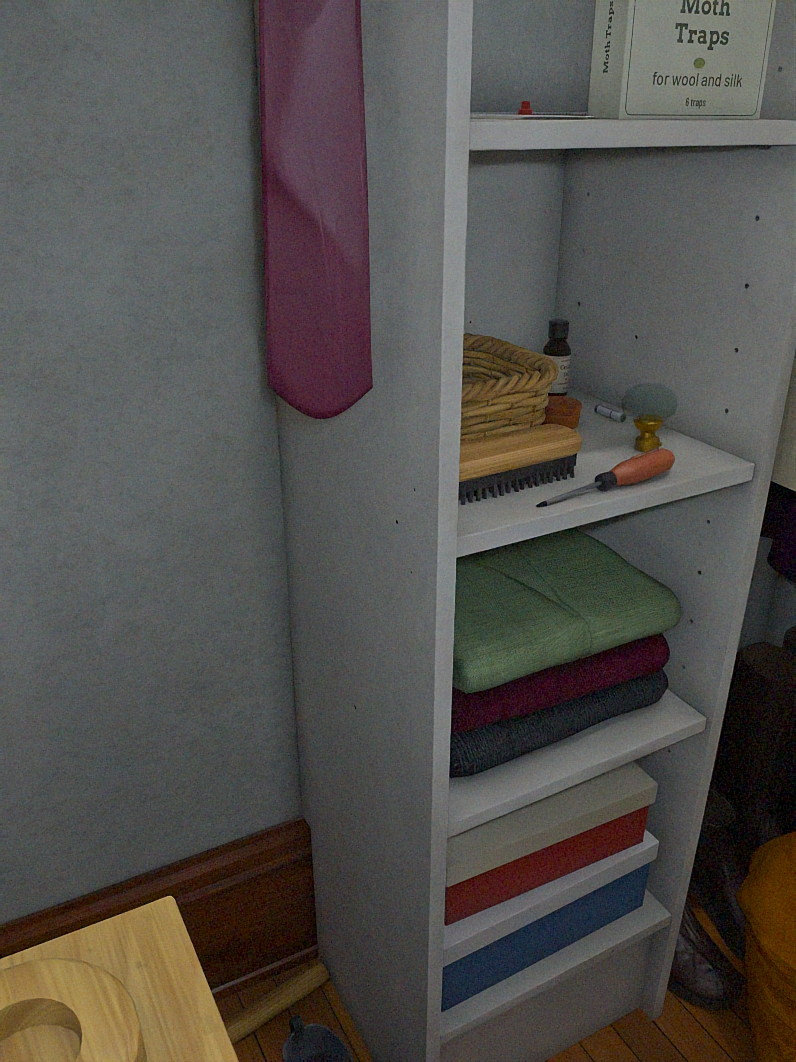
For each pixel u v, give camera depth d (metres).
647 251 0.969
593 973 1.182
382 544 0.825
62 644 0.994
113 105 0.811
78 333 0.874
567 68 0.832
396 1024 1.091
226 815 1.206
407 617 0.810
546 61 0.818
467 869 0.986
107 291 0.872
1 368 0.852
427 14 0.583
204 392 0.960
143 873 1.175
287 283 0.655
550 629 0.921
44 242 0.828
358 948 1.165
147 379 0.925
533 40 0.804
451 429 0.690
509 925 1.037
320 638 1.037
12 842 1.061
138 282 0.883
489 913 1.035
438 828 0.868
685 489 0.859
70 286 0.854
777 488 1.356
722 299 0.892
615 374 1.057
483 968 1.054
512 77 0.807
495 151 1.006
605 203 1.010
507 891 1.044
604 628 0.943
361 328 0.666
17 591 0.945
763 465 0.894
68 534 0.948
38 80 0.774
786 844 1.182
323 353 0.677
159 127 0.837
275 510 1.059
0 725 0.995
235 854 1.227
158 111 0.831
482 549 0.762
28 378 0.868
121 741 1.080
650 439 0.919
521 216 1.056
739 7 0.703
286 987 1.284
